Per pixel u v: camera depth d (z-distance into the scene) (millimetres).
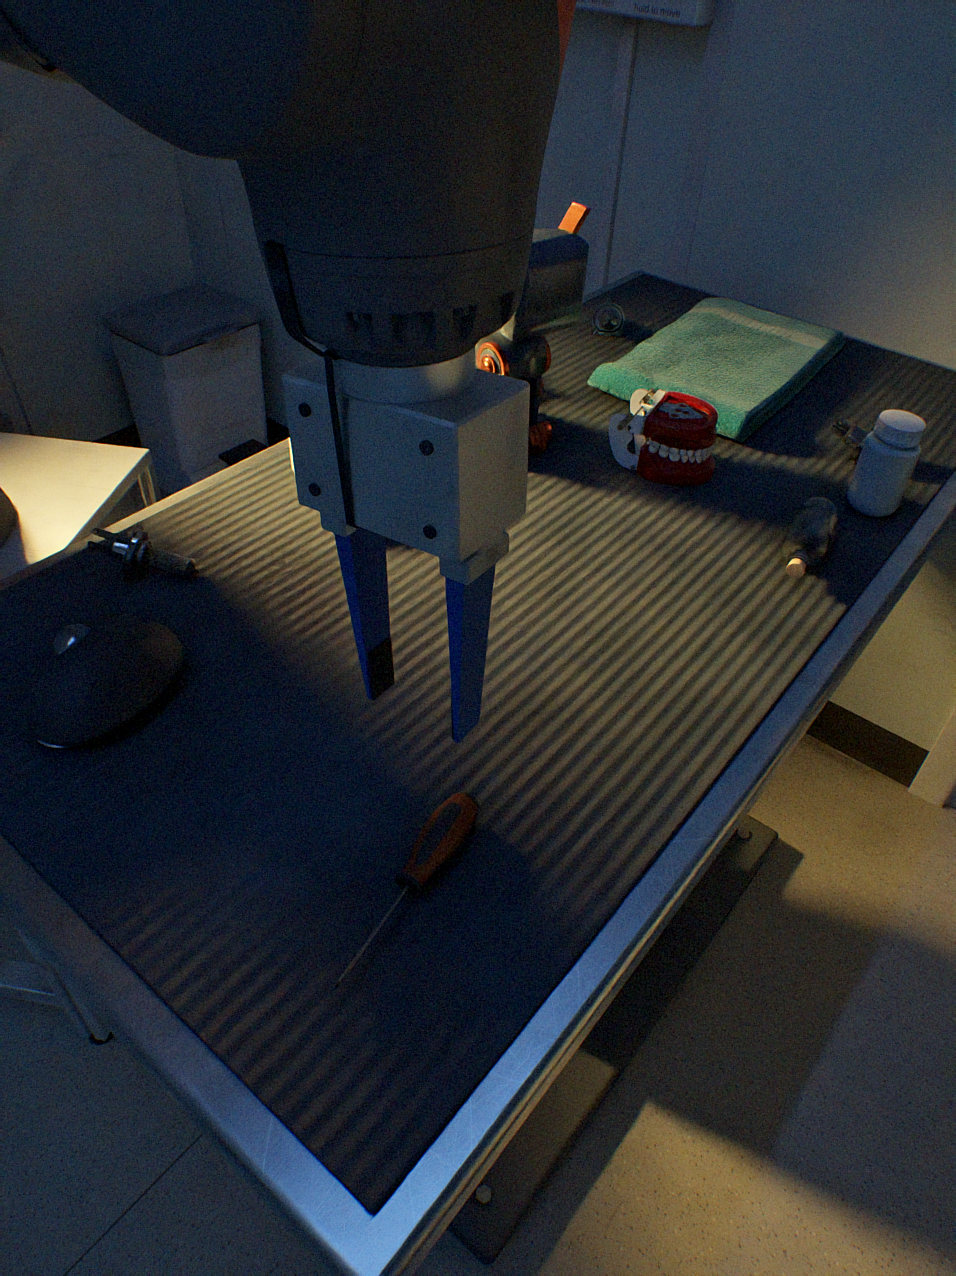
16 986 1164
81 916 518
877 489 848
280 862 550
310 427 376
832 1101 1230
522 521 839
